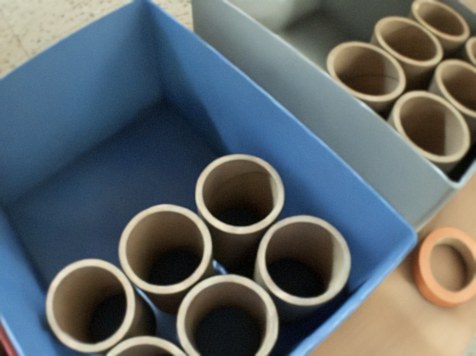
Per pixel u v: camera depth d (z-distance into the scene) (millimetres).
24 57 910
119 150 562
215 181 436
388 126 344
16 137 449
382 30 455
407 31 459
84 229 503
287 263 485
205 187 417
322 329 303
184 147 565
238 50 471
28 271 425
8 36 960
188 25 950
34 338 292
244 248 415
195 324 423
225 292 392
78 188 532
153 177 541
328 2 682
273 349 434
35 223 505
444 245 498
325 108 404
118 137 573
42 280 462
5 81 381
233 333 443
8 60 908
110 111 543
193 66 444
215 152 555
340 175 336
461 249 486
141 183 536
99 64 467
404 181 367
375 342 439
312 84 397
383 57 416
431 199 347
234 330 445
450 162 348
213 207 484
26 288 372
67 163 550
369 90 468
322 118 419
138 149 563
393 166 368
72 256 484
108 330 441
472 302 457
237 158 415
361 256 388
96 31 426
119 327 443
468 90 436
